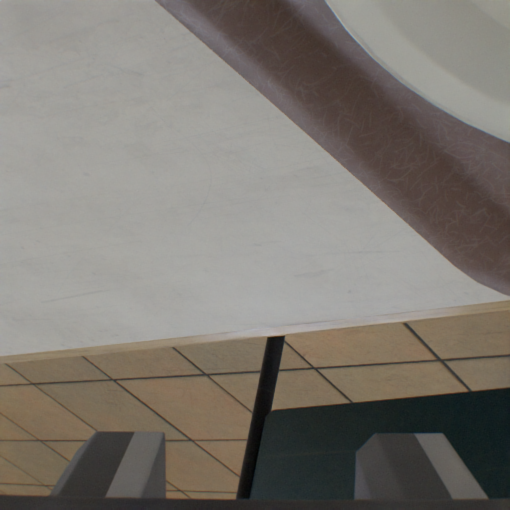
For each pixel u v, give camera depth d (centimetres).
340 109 51.2
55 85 59.2
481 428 103.9
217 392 280.5
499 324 215.5
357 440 113.5
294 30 49.1
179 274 71.8
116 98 58.5
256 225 64.5
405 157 53.1
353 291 67.1
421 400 110.1
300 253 65.5
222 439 305.6
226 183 61.9
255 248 66.5
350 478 112.1
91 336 83.6
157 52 54.5
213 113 57.1
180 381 281.9
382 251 62.7
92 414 319.4
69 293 78.8
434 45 45.5
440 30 45.2
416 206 54.4
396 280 64.7
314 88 50.5
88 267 74.8
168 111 58.1
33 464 375.2
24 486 400.1
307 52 49.7
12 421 346.6
